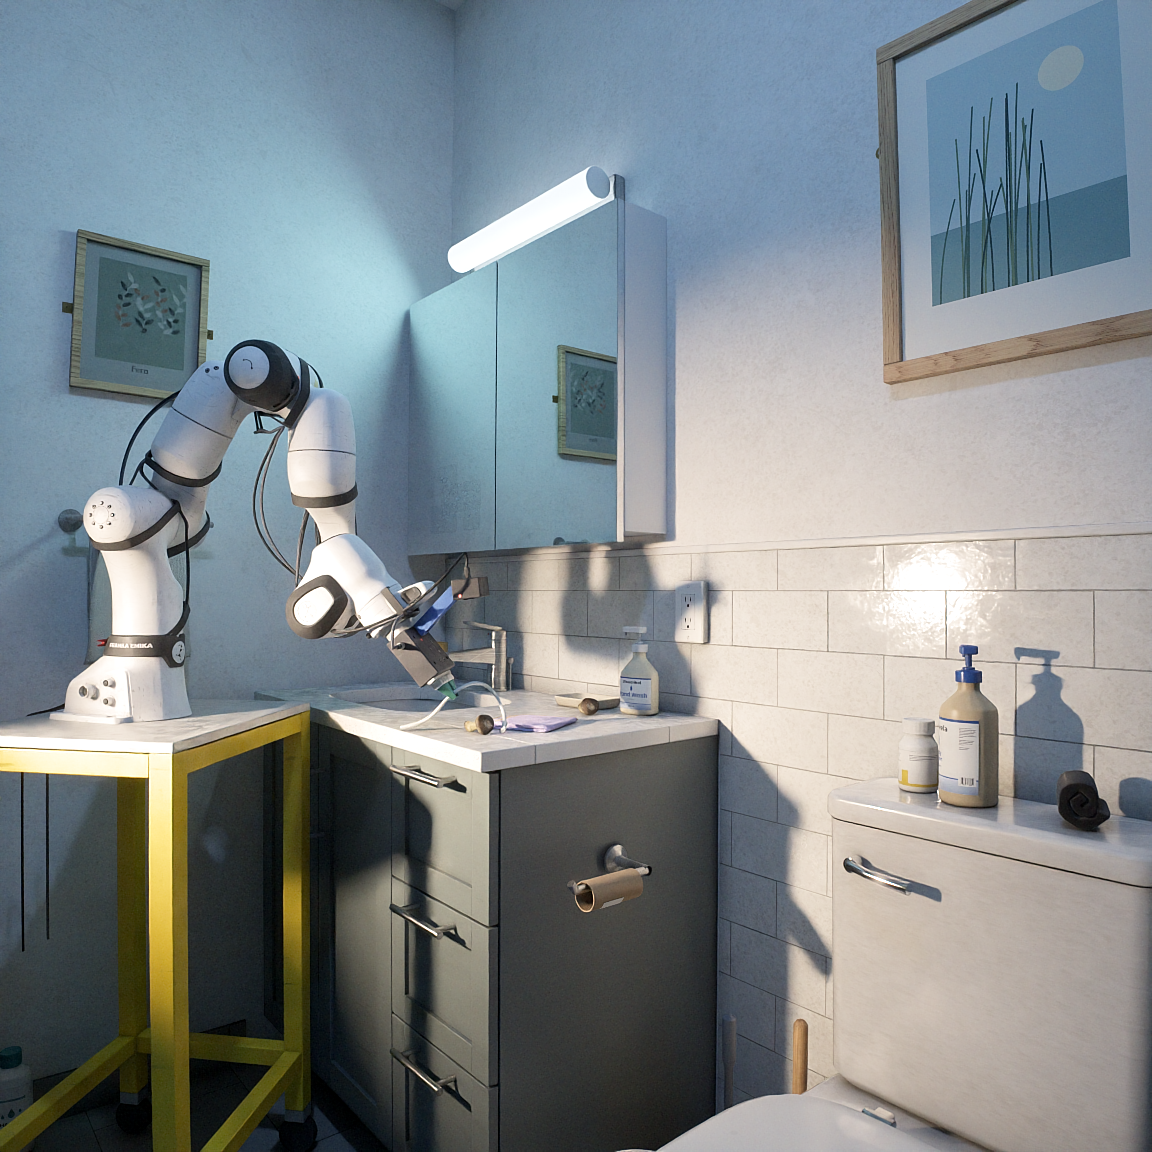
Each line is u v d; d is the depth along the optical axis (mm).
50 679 1685
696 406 1616
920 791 1140
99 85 1751
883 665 1298
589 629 1830
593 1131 1345
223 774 1904
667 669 1650
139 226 1803
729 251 1559
